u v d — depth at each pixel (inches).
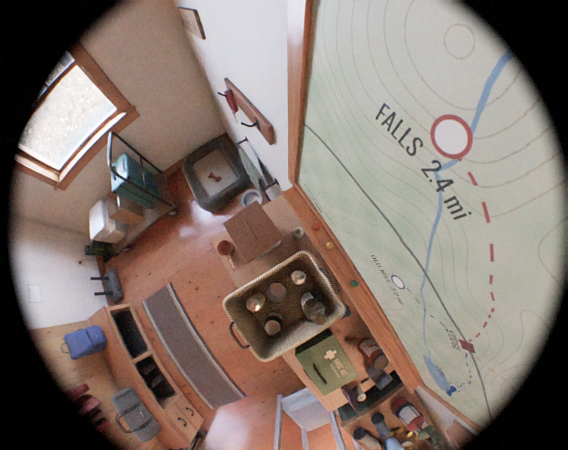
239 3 6.85
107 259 59.75
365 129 7.05
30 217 23.56
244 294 27.70
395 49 3.32
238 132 42.38
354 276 19.33
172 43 26.24
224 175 65.63
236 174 66.04
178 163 67.52
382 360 19.46
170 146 57.71
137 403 27.06
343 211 14.41
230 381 49.43
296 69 7.57
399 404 18.56
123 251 61.18
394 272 11.56
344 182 11.67
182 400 41.95
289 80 8.82
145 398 30.97
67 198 35.72
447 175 4.58
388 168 7.24
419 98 3.90
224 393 47.93
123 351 35.90
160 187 59.71
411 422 13.74
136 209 53.37
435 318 8.66
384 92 4.90
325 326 19.90
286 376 50.89
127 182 35.42
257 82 14.37
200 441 34.68
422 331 10.93
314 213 21.03
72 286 36.44
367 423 18.89
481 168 3.25
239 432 42.54
